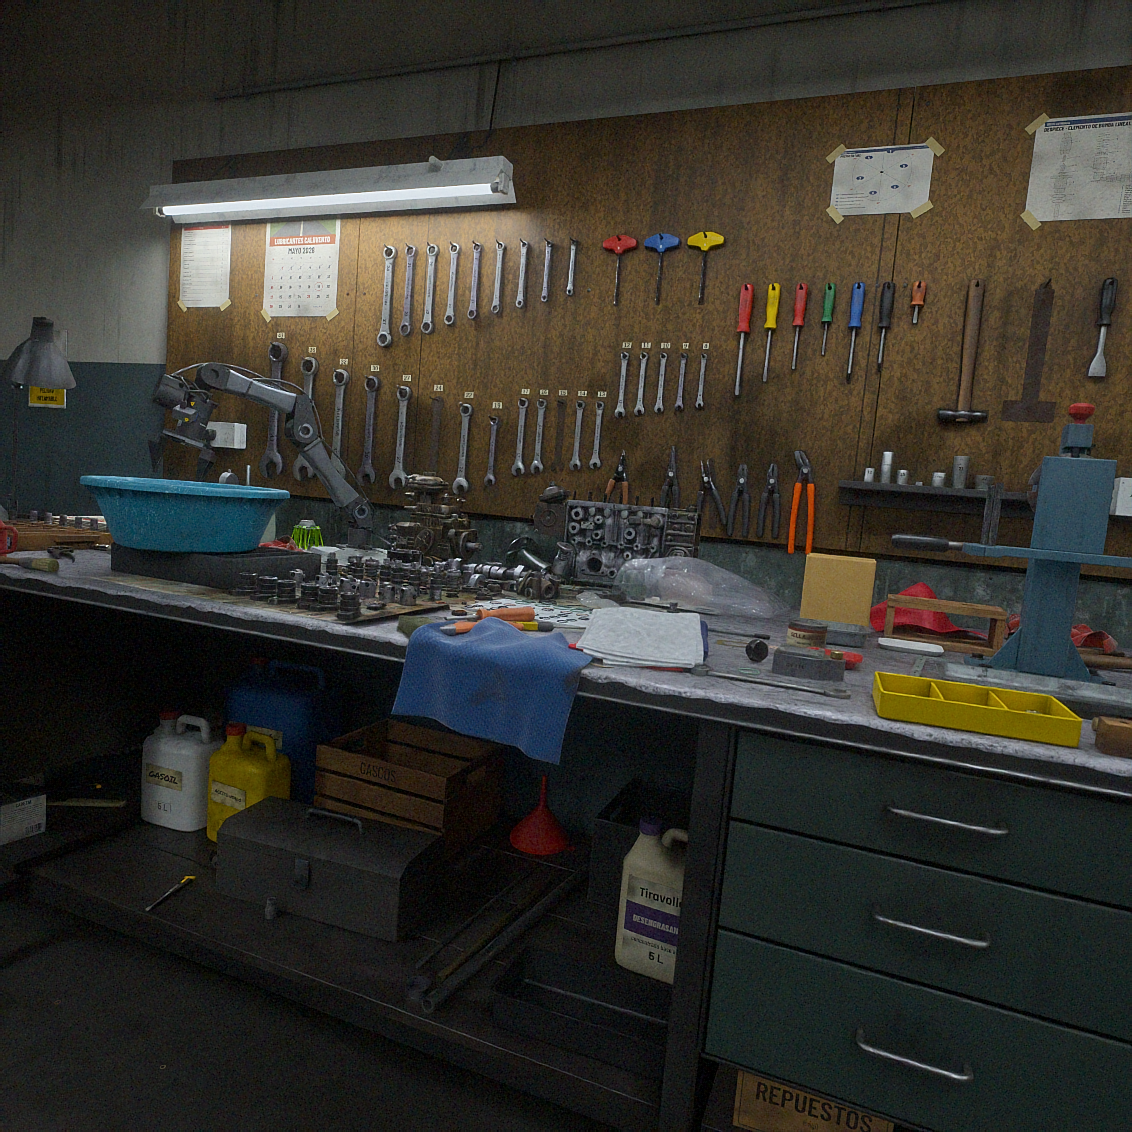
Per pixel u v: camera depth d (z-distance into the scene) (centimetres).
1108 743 85.1
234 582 144.6
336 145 232.1
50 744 179.6
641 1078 126.6
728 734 101.4
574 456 208.8
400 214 225.5
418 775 192.1
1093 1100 88.1
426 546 204.4
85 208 276.5
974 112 170.8
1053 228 166.7
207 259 252.7
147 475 273.3
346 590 149.2
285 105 242.2
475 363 219.6
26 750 174.5
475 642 111.9
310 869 162.4
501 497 219.1
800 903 98.9
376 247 229.2
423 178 205.4
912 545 122.3
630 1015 141.2
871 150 178.7
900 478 175.6
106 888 168.5
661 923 151.0
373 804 198.3
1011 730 88.3
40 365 184.7
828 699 99.4
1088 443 115.5
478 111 218.3
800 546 192.2
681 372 196.9
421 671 113.7
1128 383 163.5
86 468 284.3
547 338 211.1
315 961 149.5
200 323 255.6
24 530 184.7
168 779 196.1
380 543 237.1
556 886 185.5
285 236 240.8
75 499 287.4
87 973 170.6
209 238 251.9
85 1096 138.2
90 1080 141.8
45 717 177.7
